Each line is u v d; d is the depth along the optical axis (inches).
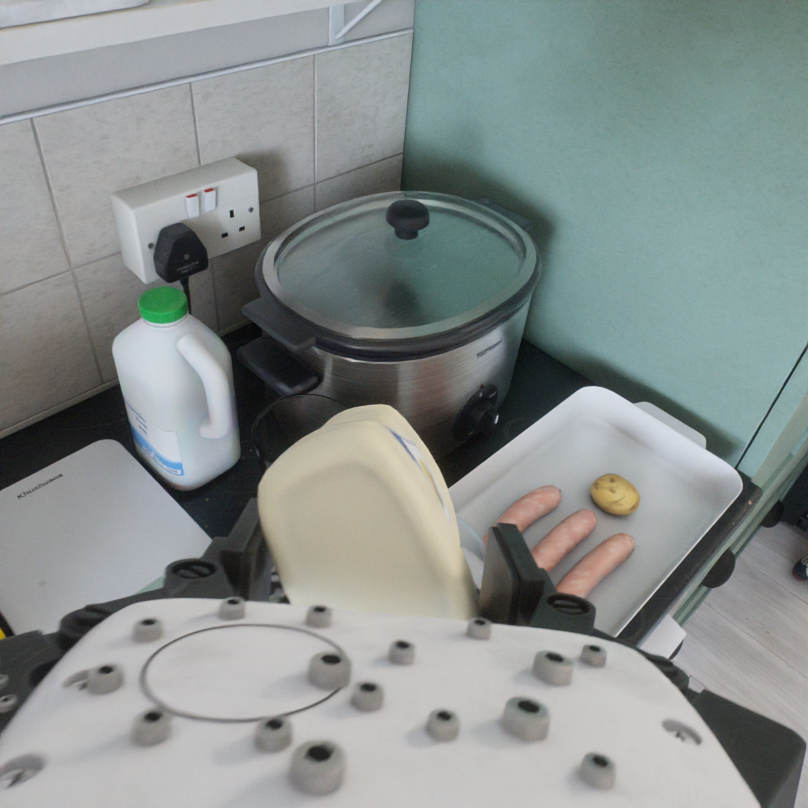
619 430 33.02
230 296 35.01
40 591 24.31
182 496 28.59
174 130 28.20
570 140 31.06
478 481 29.14
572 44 29.09
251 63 29.20
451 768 3.27
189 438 26.81
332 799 2.98
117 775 3.08
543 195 33.33
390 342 24.85
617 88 28.53
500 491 29.98
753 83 24.93
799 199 25.49
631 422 32.50
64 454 29.68
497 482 30.19
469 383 28.16
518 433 32.76
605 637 6.11
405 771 3.20
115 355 26.06
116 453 29.03
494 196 35.47
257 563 6.67
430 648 4.47
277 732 3.27
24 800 2.95
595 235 32.24
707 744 3.92
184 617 4.63
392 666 4.15
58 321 28.99
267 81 30.07
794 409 29.14
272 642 4.34
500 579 6.97
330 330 24.92
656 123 28.01
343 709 3.64
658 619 26.52
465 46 32.85
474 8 31.64
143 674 3.87
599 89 29.09
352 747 3.34
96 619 5.34
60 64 24.24
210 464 28.47
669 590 27.23
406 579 6.83
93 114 25.61
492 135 33.94
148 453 28.43
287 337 24.72
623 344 33.75
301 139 33.02
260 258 28.02
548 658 4.28
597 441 32.63
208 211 29.33
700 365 31.28
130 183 28.06
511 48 31.18
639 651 5.93
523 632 4.99
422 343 24.99
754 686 62.72
